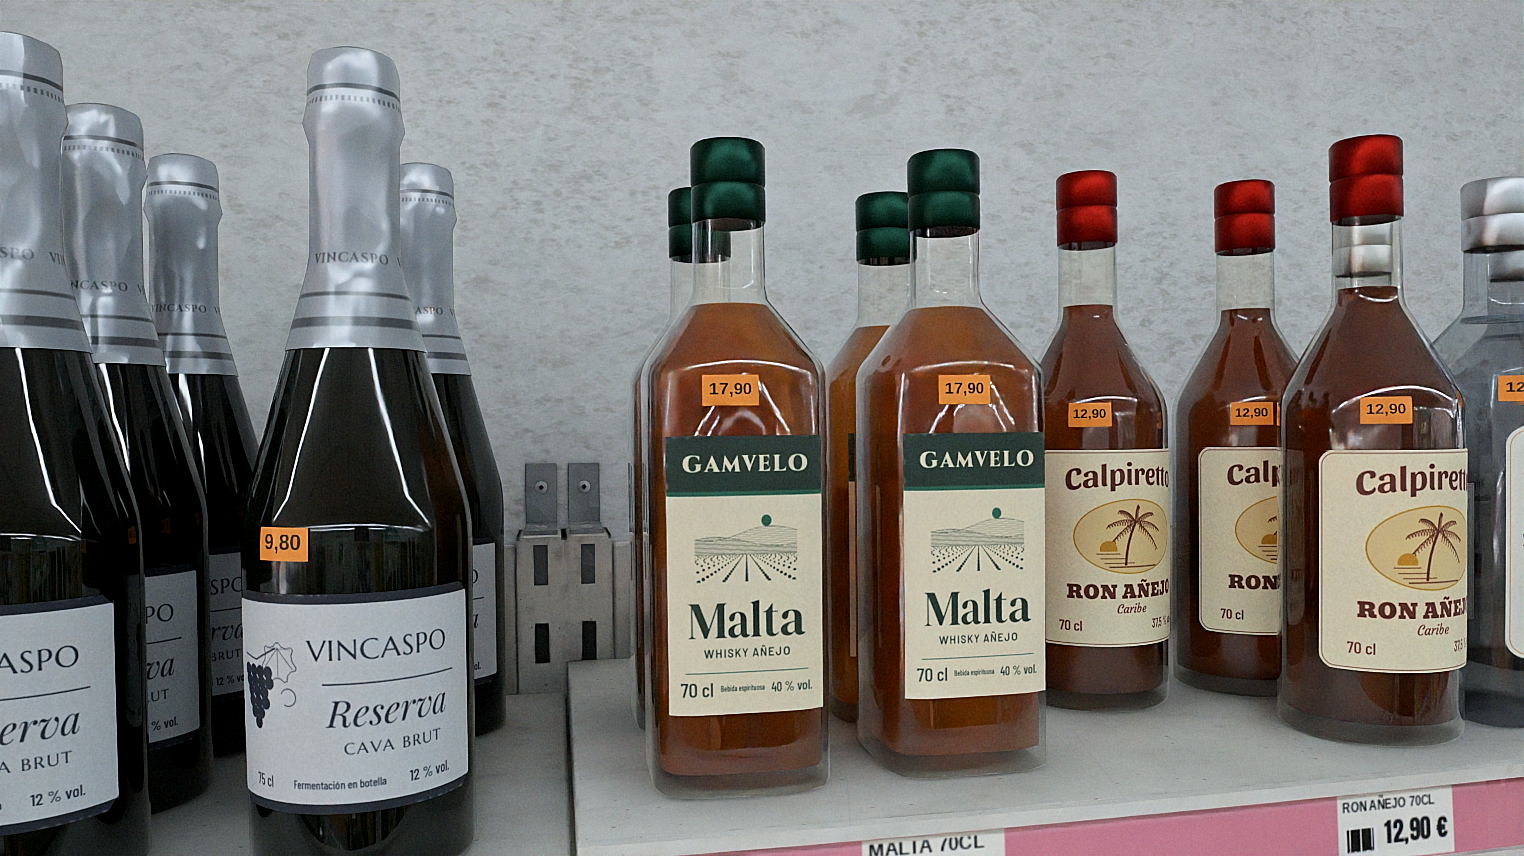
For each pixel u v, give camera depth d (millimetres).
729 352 433
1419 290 903
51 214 400
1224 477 580
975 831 411
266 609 392
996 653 453
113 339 473
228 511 558
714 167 449
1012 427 457
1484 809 453
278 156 736
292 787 389
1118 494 548
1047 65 839
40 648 372
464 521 427
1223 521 581
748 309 448
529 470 767
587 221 775
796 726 437
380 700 393
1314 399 504
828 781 452
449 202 606
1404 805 446
